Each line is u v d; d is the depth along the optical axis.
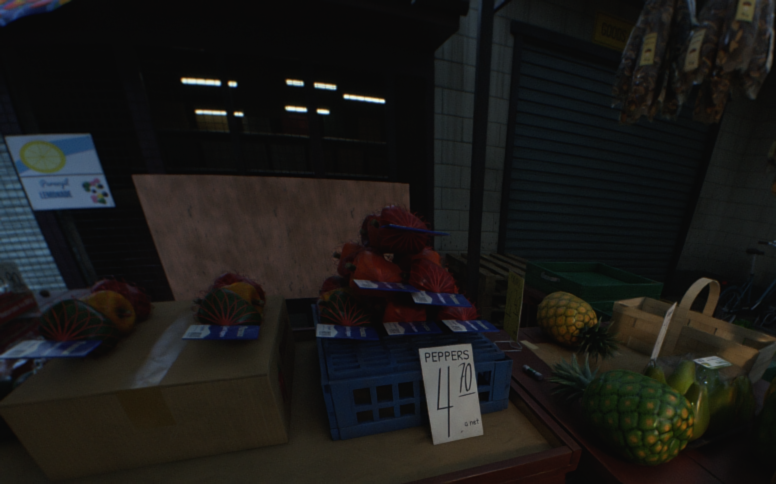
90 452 0.425
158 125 3.386
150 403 0.425
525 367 0.745
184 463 0.476
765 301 4.112
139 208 2.939
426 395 0.543
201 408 0.454
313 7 2.109
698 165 4.528
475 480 0.469
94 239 2.805
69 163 2.311
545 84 3.354
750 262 4.872
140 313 0.571
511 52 3.065
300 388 0.666
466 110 3.191
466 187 3.562
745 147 4.600
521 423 0.624
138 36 2.130
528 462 0.494
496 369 0.597
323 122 3.950
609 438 0.504
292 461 0.499
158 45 2.200
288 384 0.624
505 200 3.742
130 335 0.536
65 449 0.411
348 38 2.601
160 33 2.170
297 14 2.211
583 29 3.165
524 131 3.522
